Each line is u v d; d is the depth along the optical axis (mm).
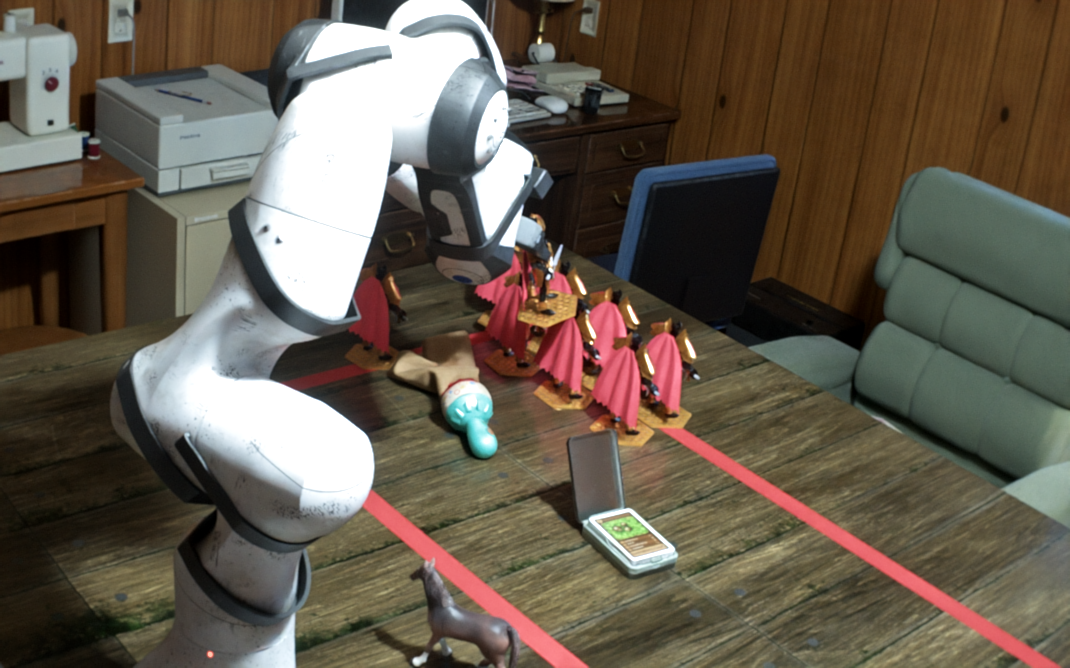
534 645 1477
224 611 1172
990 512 1825
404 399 1945
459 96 1155
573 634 1502
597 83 4045
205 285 3167
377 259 3484
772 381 2122
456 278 1572
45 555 1513
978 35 3253
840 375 2954
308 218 1094
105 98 3259
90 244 3442
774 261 3913
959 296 2789
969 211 2750
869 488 1854
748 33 3806
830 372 2920
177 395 1126
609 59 4237
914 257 2890
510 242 1564
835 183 3692
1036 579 1681
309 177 1093
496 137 1188
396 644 1453
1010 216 2692
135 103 3143
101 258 3142
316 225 1096
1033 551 1742
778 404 2054
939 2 3317
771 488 1829
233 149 3225
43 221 2964
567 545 1660
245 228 1108
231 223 1120
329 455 1079
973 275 2755
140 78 3325
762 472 1866
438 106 1154
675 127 4092
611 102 3977
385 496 1714
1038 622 1594
